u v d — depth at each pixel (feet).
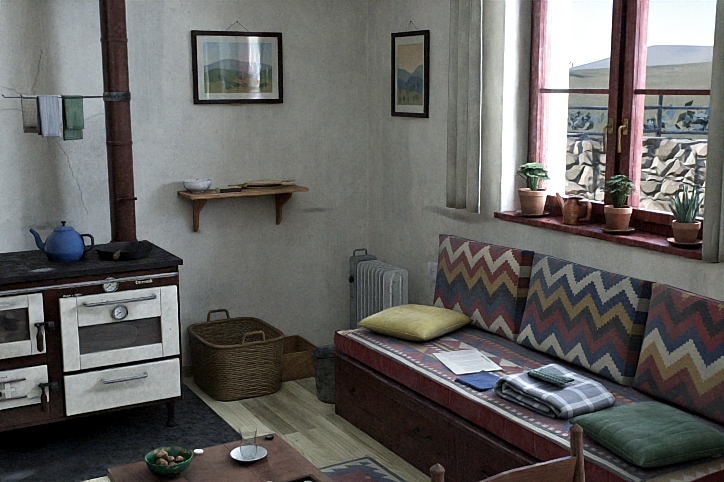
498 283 13.020
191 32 14.985
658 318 10.484
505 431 10.194
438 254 14.442
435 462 11.567
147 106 14.854
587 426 9.249
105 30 13.404
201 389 15.193
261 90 15.757
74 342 12.390
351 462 12.197
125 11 13.537
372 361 12.809
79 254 12.975
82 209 14.576
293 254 16.590
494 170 13.670
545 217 13.045
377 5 16.277
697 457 8.741
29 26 13.770
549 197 13.225
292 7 15.862
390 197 16.465
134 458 12.365
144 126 14.879
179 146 15.223
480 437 10.518
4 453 12.552
